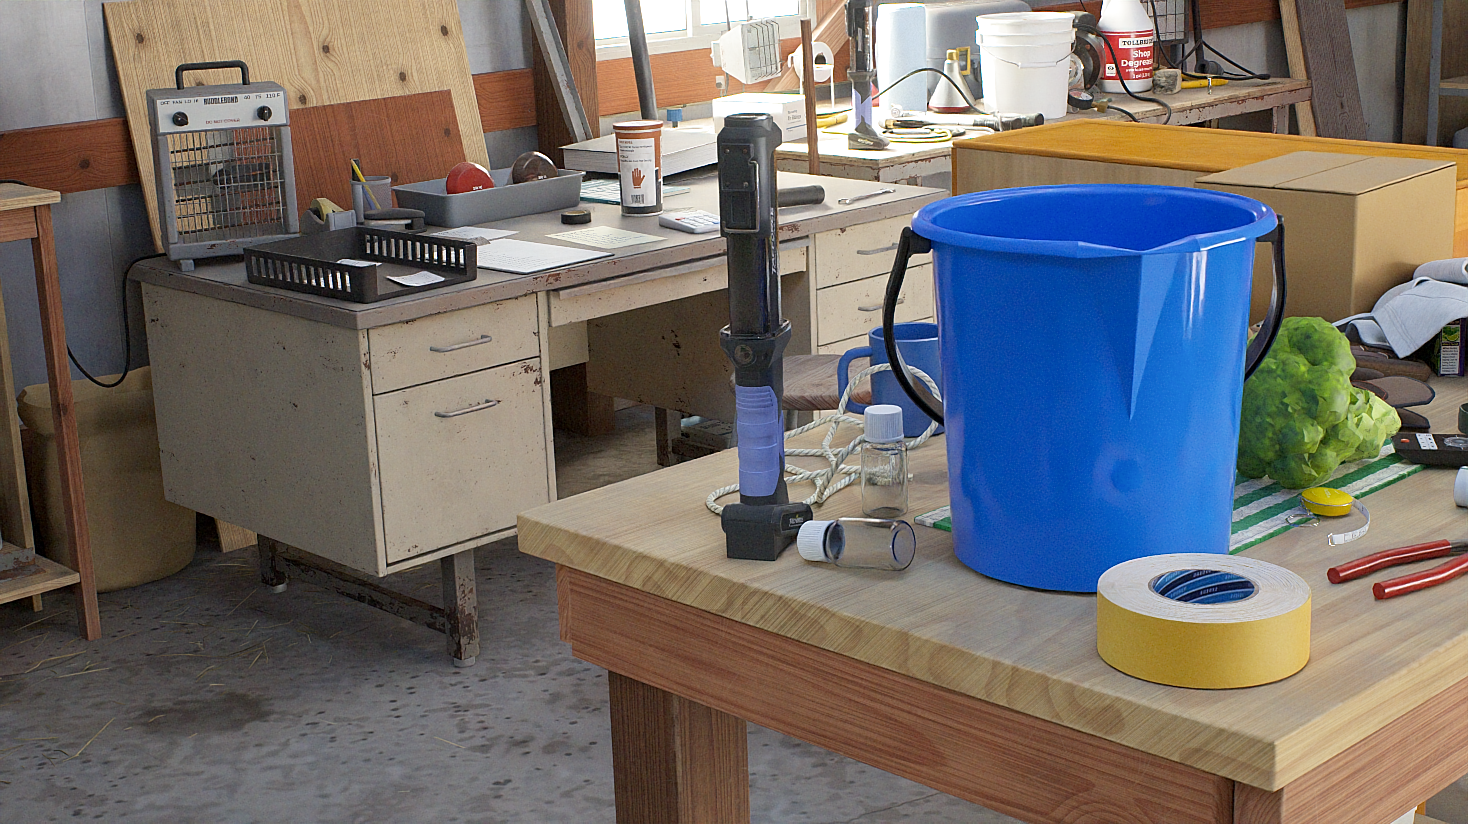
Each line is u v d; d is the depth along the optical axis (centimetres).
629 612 175.8
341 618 409.6
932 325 205.0
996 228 170.9
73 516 395.1
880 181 473.1
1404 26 823.3
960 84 545.5
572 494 484.6
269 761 344.8
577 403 532.7
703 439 493.2
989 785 150.4
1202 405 154.3
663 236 405.9
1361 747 141.3
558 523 179.0
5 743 355.7
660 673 174.6
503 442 376.5
